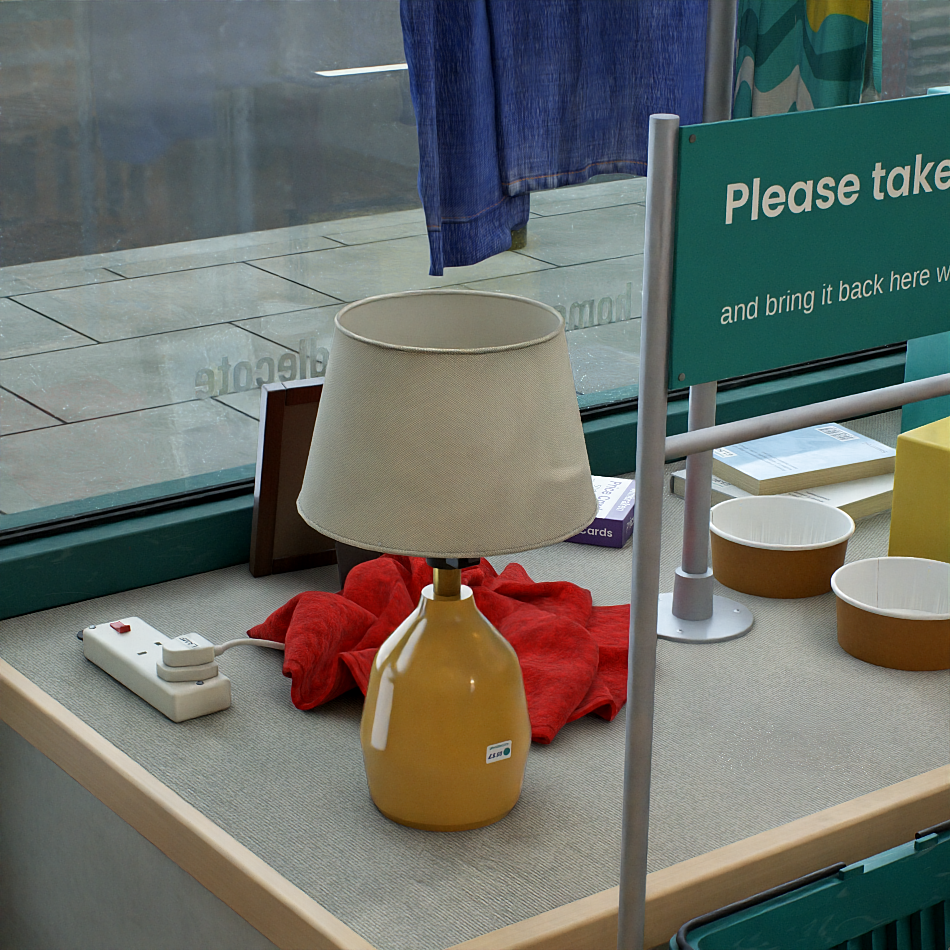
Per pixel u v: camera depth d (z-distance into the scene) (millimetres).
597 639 2132
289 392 2182
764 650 2123
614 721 1971
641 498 1474
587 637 2020
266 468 2215
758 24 1945
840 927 1676
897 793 1844
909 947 1735
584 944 1652
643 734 1529
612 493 2437
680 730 1956
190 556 2275
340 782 1854
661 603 2214
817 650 2125
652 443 1460
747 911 1628
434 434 1627
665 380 1450
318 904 1664
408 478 1635
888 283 1542
